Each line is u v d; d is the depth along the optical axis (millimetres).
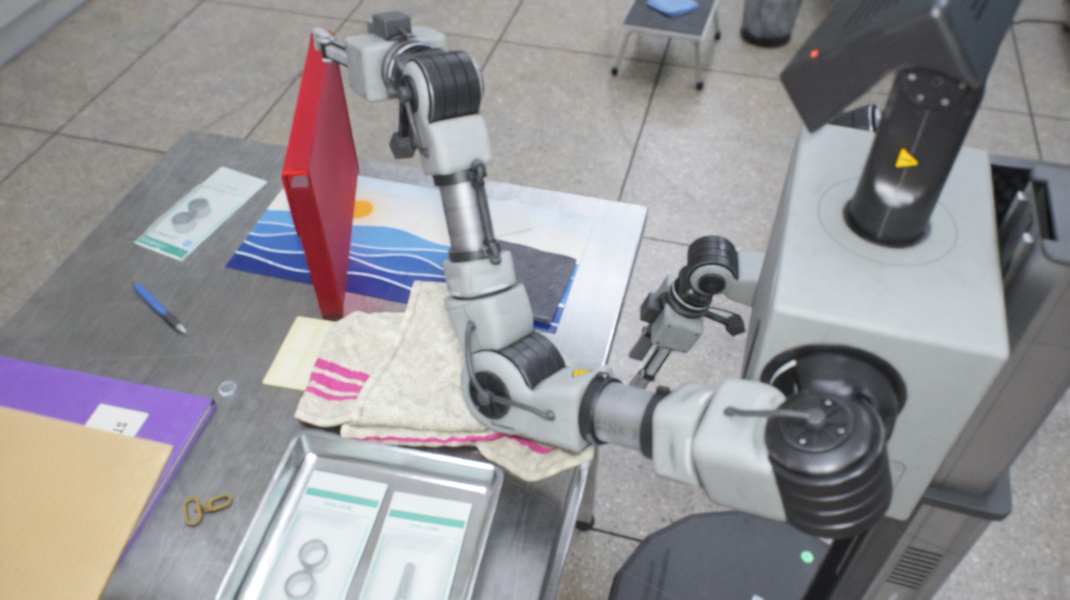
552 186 2769
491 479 961
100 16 3552
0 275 2497
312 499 958
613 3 3610
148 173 1374
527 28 3469
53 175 2820
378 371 1039
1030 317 752
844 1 724
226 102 3110
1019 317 762
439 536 927
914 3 601
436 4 3610
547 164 2849
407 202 1320
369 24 1056
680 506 1965
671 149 2903
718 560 1594
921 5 587
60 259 2542
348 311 1163
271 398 1062
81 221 2660
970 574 1849
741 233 2609
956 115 682
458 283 866
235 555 879
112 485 727
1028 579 1840
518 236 1265
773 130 2976
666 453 770
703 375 2229
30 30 3395
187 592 889
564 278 1190
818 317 718
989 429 860
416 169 1378
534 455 978
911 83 663
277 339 1129
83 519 712
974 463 902
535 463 978
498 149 2908
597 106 3082
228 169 1378
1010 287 769
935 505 946
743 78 3206
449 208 858
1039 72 3226
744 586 1559
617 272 1213
